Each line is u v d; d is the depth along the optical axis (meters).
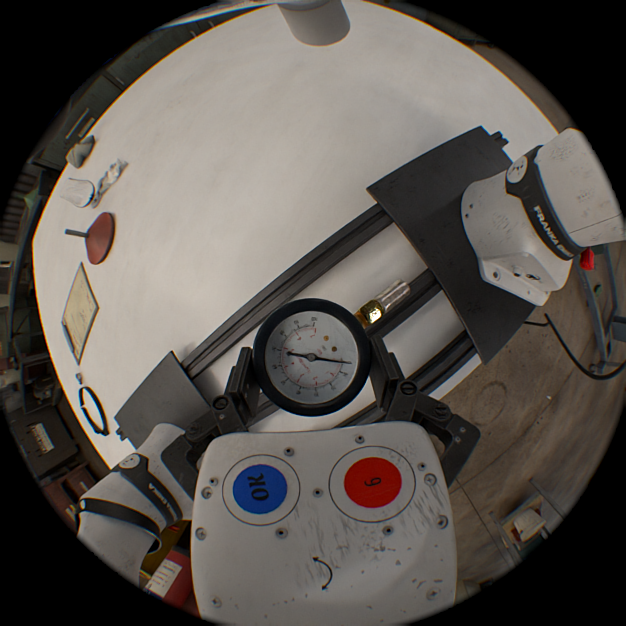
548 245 0.128
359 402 0.305
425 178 0.238
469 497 1.003
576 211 0.073
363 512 0.051
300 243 0.297
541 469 0.918
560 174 0.072
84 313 0.349
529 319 0.898
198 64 0.282
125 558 0.064
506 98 0.216
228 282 0.310
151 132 0.307
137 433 0.316
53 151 0.295
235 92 0.284
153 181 0.313
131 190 0.319
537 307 0.885
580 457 0.829
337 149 0.281
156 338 0.330
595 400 0.802
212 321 0.317
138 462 0.197
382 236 0.286
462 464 0.069
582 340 0.829
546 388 0.899
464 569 1.074
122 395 0.354
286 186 0.292
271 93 0.279
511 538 0.766
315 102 0.275
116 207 0.326
